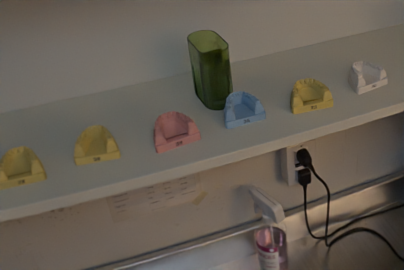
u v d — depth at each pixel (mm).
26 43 816
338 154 1209
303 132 778
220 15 947
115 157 723
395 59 982
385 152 1276
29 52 823
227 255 1141
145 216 1048
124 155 733
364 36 1080
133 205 1023
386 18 1112
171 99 874
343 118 808
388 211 1290
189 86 913
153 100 872
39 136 775
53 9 815
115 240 1039
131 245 1062
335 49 1029
